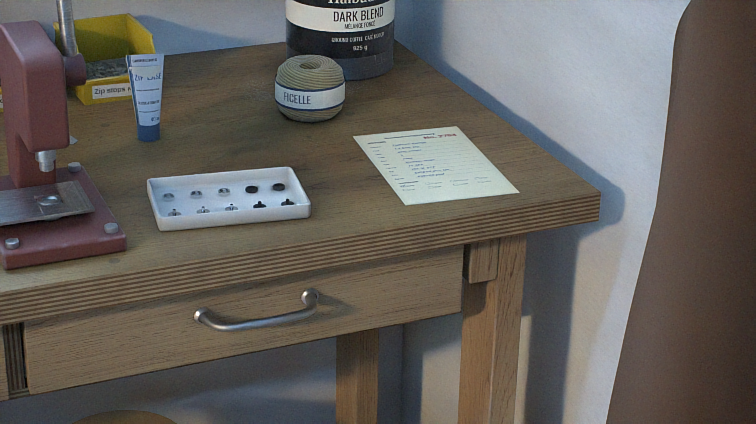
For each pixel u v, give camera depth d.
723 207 1.362
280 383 2.464
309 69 1.906
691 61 1.337
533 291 2.047
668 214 1.403
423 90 2.035
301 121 1.919
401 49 2.191
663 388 1.460
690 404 1.450
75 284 1.513
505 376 1.871
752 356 1.442
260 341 1.701
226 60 2.131
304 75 1.887
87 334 1.608
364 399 2.354
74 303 1.521
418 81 2.067
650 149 1.717
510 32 1.994
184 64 2.112
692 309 1.411
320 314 1.719
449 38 2.174
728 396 1.451
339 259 1.628
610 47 1.764
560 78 1.887
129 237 1.601
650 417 1.484
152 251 1.572
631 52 1.723
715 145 1.342
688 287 1.405
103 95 1.964
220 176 1.721
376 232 1.634
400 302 1.757
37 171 1.638
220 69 2.096
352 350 2.329
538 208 1.709
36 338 1.585
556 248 1.966
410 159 1.812
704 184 1.360
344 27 2.026
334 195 1.712
